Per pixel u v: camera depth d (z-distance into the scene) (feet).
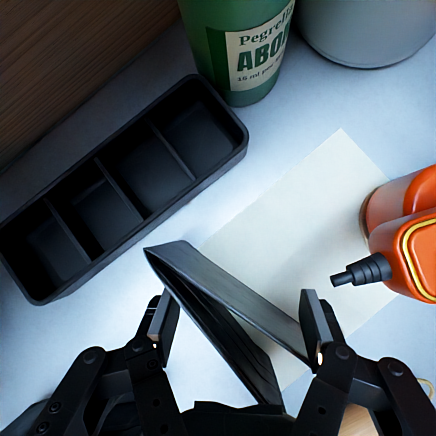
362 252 0.730
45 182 0.812
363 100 0.761
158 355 0.427
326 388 0.324
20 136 0.836
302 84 0.776
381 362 0.371
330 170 0.751
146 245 0.777
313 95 0.772
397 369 0.356
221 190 0.772
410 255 0.336
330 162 0.753
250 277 0.747
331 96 0.768
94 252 0.715
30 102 0.768
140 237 0.732
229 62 0.574
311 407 0.305
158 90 0.806
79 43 0.726
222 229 0.762
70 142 0.815
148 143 0.781
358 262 0.386
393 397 0.331
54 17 0.636
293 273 0.739
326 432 0.284
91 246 0.722
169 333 0.472
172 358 0.750
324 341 0.409
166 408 0.307
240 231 0.758
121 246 0.675
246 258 0.751
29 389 0.772
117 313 0.769
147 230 0.716
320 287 0.732
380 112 0.755
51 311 0.783
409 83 0.755
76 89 0.836
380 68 0.763
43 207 0.735
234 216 0.764
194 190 0.685
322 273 0.734
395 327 0.714
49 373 0.771
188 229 0.771
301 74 0.778
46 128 0.878
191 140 0.775
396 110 0.752
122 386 0.396
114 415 0.688
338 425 0.289
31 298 0.673
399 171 0.740
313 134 0.764
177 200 0.664
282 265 0.743
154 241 0.776
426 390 0.698
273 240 0.749
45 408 0.325
